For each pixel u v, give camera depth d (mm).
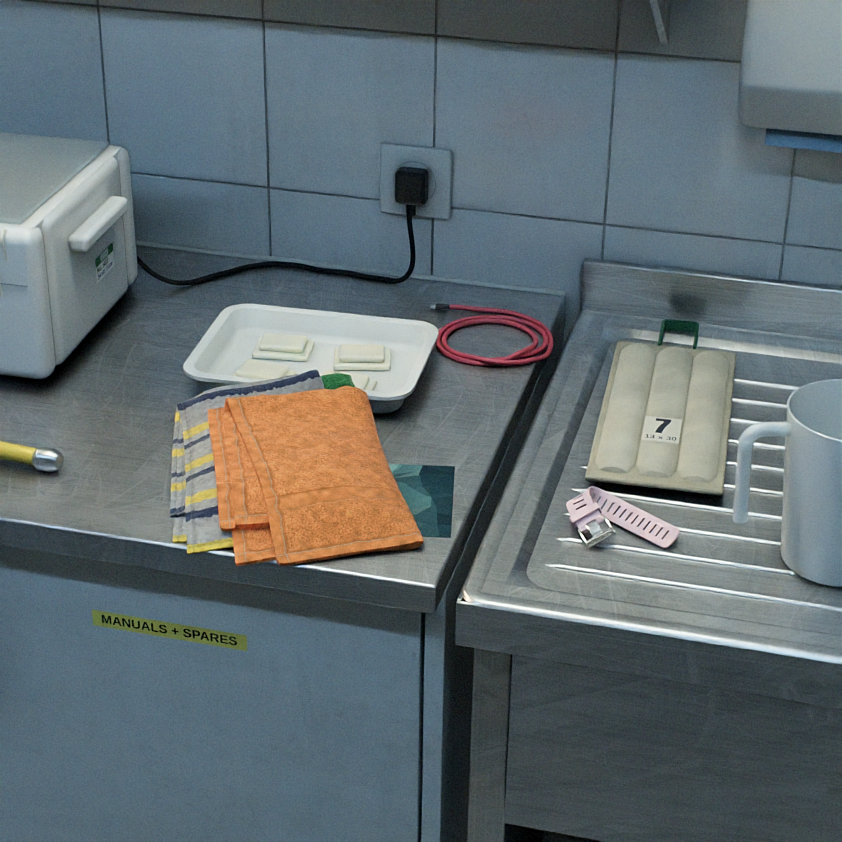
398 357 1844
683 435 1705
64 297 1780
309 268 2045
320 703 1618
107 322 1917
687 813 1525
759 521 1603
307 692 1615
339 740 1633
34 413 1731
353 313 1946
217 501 1551
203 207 2069
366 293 1994
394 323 1858
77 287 1810
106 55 2008
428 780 1628
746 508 1505
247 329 1889
